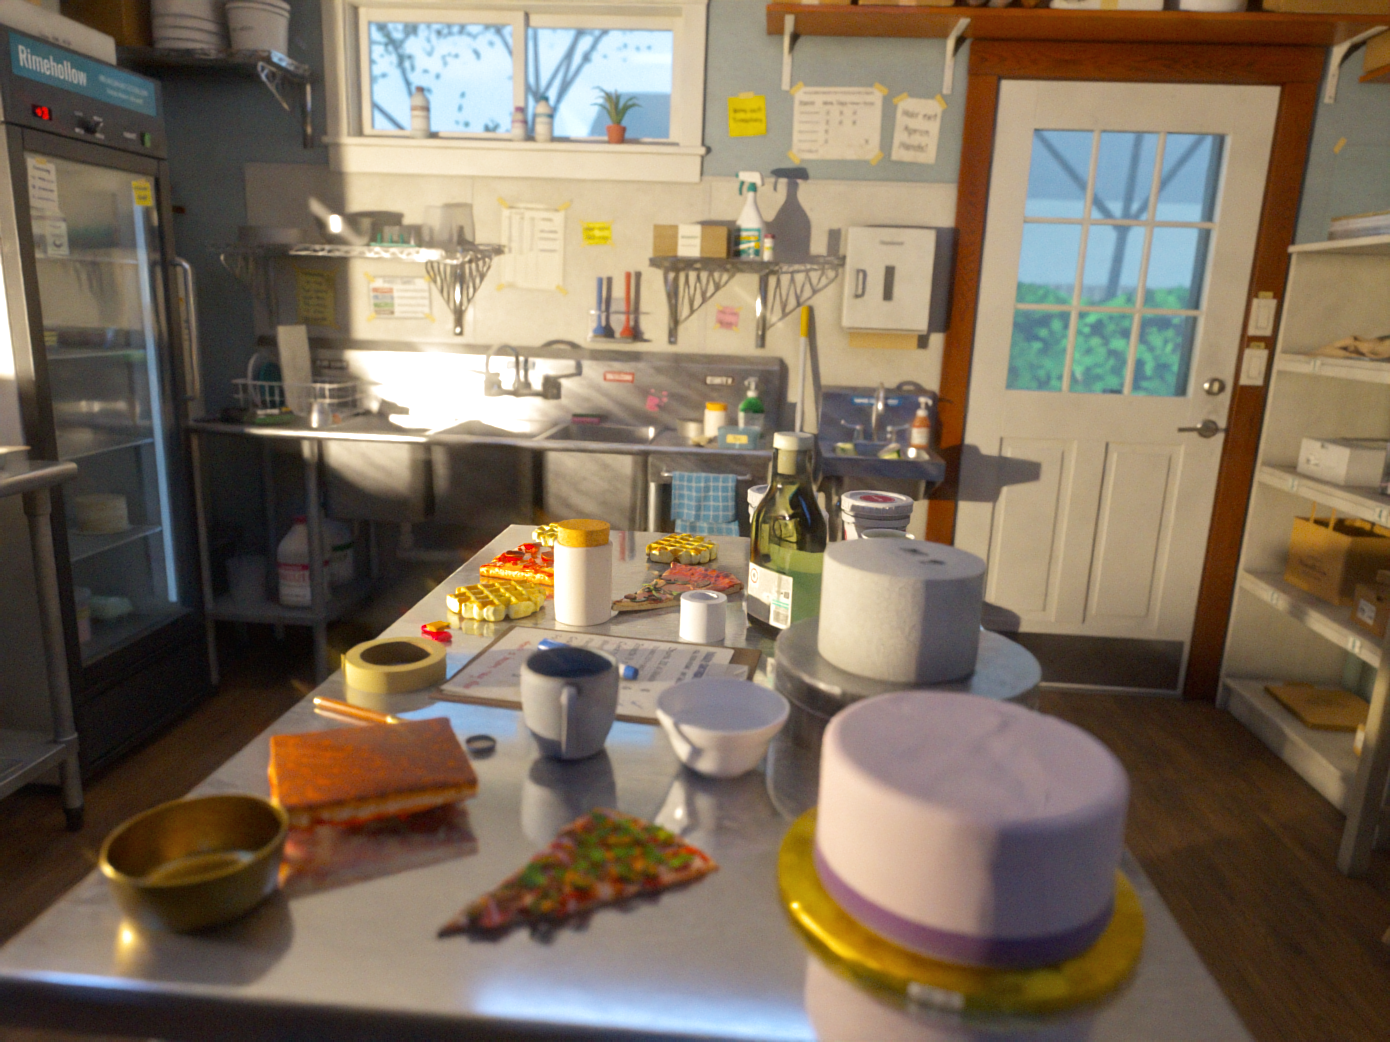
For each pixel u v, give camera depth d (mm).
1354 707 2994
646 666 1071
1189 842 2446
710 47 3035
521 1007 556
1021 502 3288
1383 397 3031
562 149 3109
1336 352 2812
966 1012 566
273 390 3209
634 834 715
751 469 2735
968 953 583
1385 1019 1846
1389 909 2196
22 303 2164
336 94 3135
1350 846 2307
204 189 3254
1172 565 3292
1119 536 3289
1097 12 2698
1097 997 578
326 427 2920
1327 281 2967
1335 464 2792
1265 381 3116
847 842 625
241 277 3312
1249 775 2822
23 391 2211
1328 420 3059
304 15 3105
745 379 3209
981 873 571
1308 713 2934
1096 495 3259
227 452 3458
